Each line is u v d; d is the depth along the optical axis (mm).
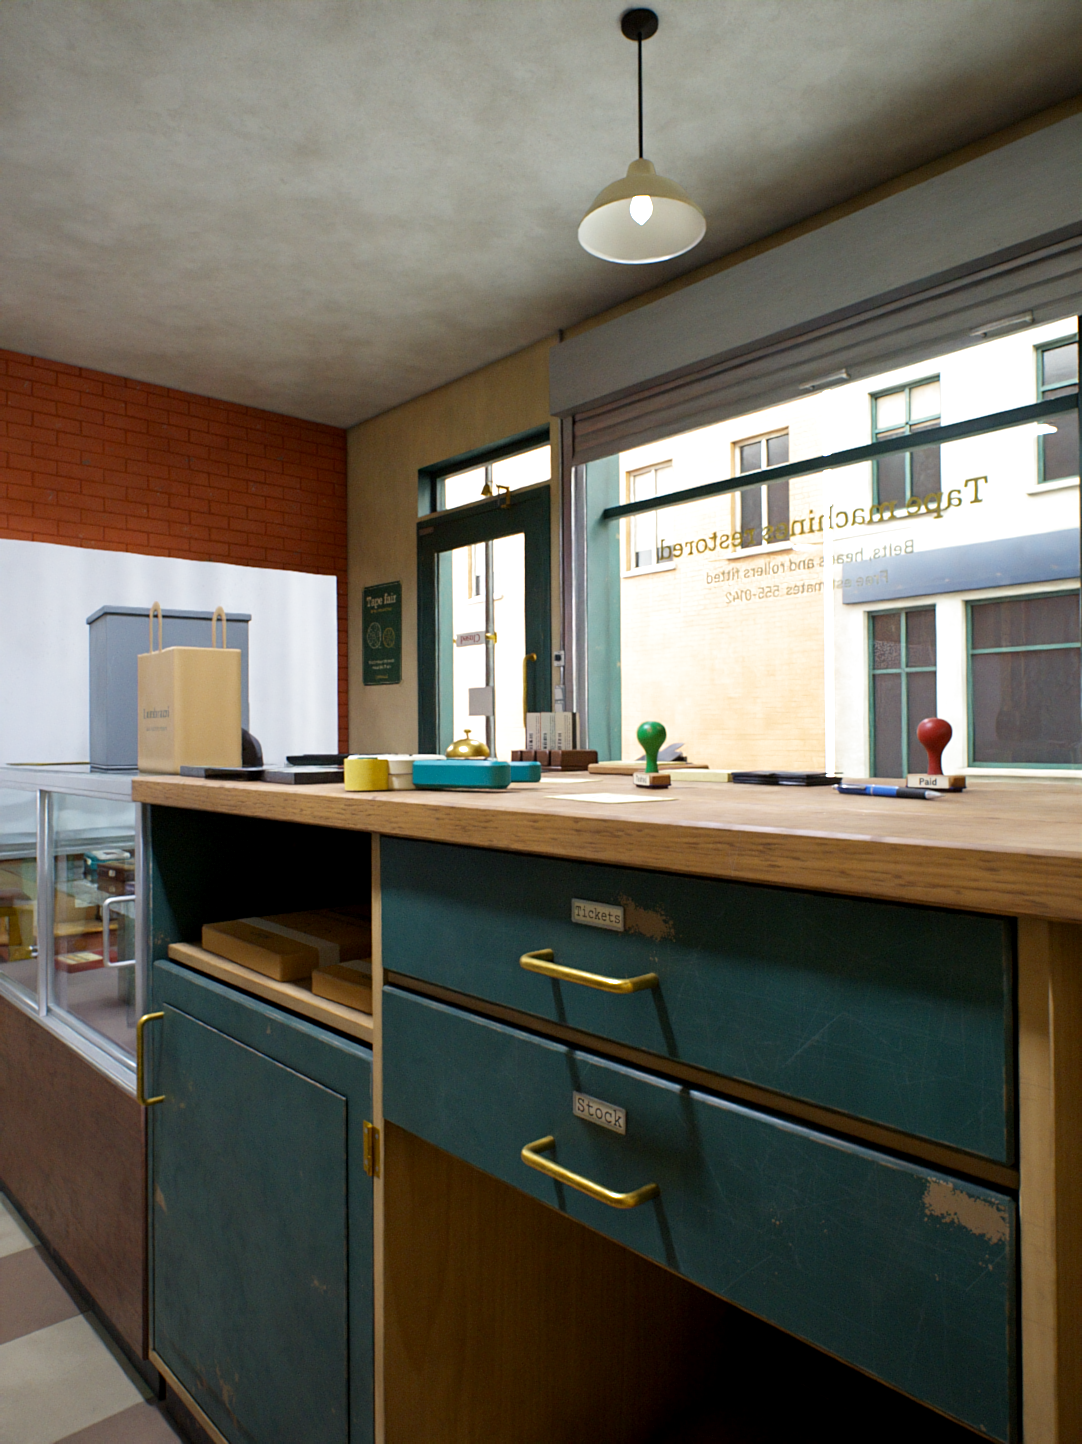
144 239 3675
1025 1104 508
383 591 5659
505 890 818
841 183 3336
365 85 2814
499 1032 824
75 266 3882
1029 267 2901
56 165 3196
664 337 3834
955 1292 533
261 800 1113
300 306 4259
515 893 808
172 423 5250
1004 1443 514
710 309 3666
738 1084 652
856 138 3083
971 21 2578
